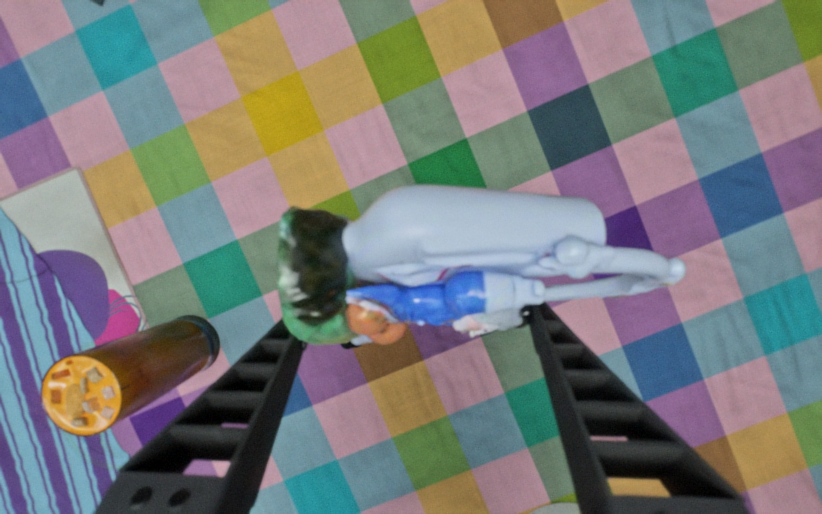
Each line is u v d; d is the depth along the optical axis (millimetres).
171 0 411
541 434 431
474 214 107
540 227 109
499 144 410
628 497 84
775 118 398
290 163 419
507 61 403
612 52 399
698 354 418
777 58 394
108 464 449
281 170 420
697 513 80
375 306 127
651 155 405
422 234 104
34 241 434
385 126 412
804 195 403
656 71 399
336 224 123
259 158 420
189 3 410
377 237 109
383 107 411
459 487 439
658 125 403
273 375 119
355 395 435
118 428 448
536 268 120
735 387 420
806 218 404
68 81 421
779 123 398
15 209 432
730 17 392
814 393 417
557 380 117
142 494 88
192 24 412
